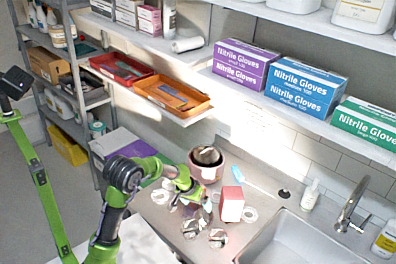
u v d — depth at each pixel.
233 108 1.528
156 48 1.401
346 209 0.986
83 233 2.245
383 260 1.194
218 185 1.461
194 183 1.055
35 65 2.405
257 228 1.277
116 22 1.642
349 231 1.294
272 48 1.257
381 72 1.021
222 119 1.612
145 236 1.179
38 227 2.262
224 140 1.656
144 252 1.125
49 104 2.692
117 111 2.373
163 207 1.334
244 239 1.230
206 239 1.219
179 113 1.478
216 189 1.429
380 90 1.046
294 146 1.371
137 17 1.537
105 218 0.736
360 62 1.052
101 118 2.617
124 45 1.933
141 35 1.525
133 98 2.139
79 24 2.227
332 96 0.972
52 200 0.851
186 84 1.704
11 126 0.913
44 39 2.151
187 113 1.480
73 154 2.691
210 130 1.725
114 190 0.709
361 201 1.257
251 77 1.156
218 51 1.211
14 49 2.868
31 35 2.197
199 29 1.479
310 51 1.155
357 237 1.272
